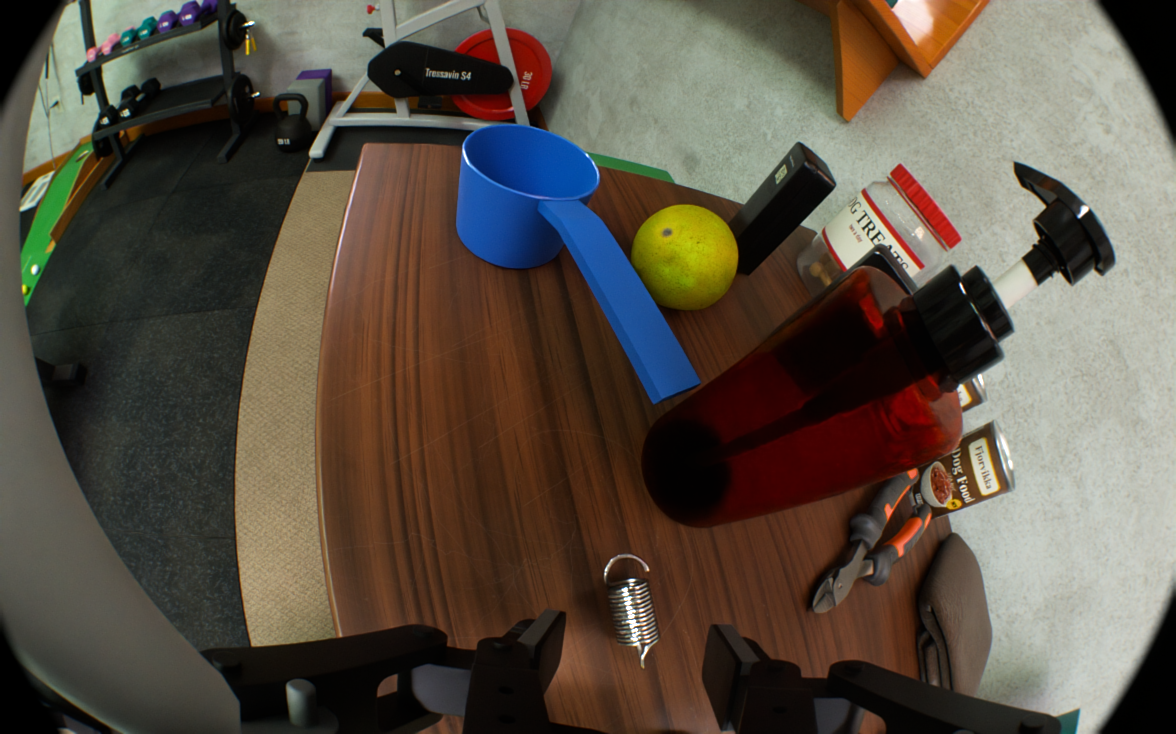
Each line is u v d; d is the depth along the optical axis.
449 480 0.153
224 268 0.769
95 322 0.490
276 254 0.864
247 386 0.687
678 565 0.169
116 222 0.609
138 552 0.379
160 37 0.353
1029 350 0.219
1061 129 0.114
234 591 0.474
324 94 1.066
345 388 0.153
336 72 1.120
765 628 0.165
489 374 0.184
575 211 0.169
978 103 0.207
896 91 0.309
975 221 0.264
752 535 0.192
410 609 0.121
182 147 0.853
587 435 0.187
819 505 0.222
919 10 0.206
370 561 0.124
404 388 0.164
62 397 0.359
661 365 0.139
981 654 0.158
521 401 0.183
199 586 0.435
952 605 0.183
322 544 0.120
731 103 0.601
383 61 0.930
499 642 0.071
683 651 0.147
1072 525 0.140
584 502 0.170
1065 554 0.139
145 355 0.565
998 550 0.231
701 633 0.154
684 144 0.749
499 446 0.169
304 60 0.994
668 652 0.145
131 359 0.537
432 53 0.970
